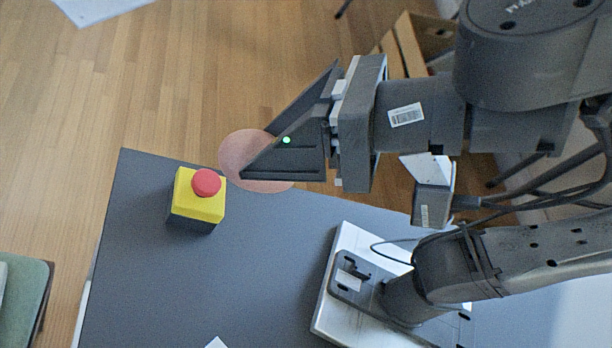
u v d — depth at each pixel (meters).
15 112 1.664
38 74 1.776
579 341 0.621
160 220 0.655
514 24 0.241
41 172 1.537
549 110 0.276
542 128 0.281
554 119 0.276
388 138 0.335
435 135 0.314
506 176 1.629
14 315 0.811
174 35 1.979
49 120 1.660
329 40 2.068
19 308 0.820
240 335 0.579
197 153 1.647
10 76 1.755
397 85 0.331
